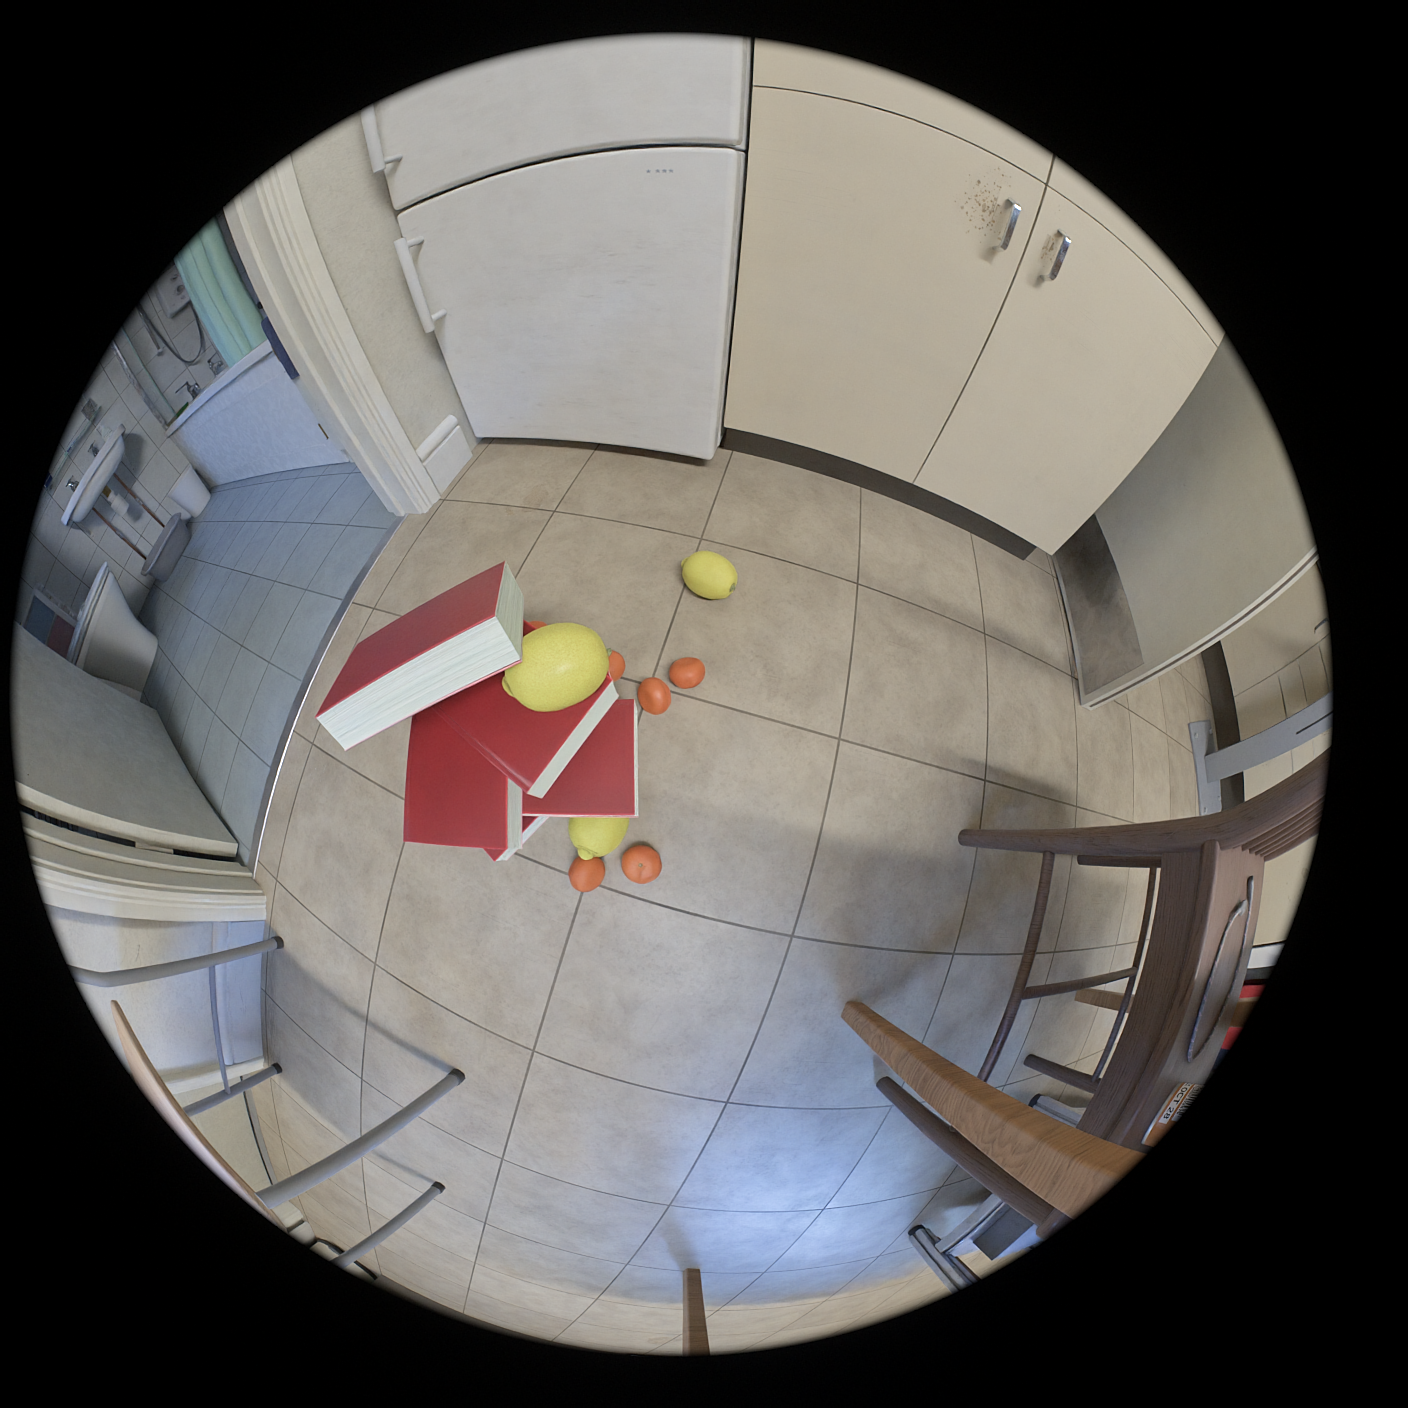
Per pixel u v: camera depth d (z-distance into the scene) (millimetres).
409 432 621
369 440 544
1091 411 303
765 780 571
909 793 559
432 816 378
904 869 519
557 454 812
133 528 582
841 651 640
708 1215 286
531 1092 397
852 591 681
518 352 557
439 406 663
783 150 159
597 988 469
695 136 147
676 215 283
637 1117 387
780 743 589
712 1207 296
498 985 463
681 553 705
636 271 385
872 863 525
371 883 505
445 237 297
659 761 581
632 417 677
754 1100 397
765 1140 362
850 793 562
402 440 596
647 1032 445
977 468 550
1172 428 219
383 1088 360
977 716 600
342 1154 121
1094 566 569
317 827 530
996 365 353
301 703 607
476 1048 420
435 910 498
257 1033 331
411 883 510
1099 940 421
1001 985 430
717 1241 246
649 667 630
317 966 437
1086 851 265
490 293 428
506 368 596
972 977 444
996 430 459
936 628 658
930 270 268
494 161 167
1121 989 353
